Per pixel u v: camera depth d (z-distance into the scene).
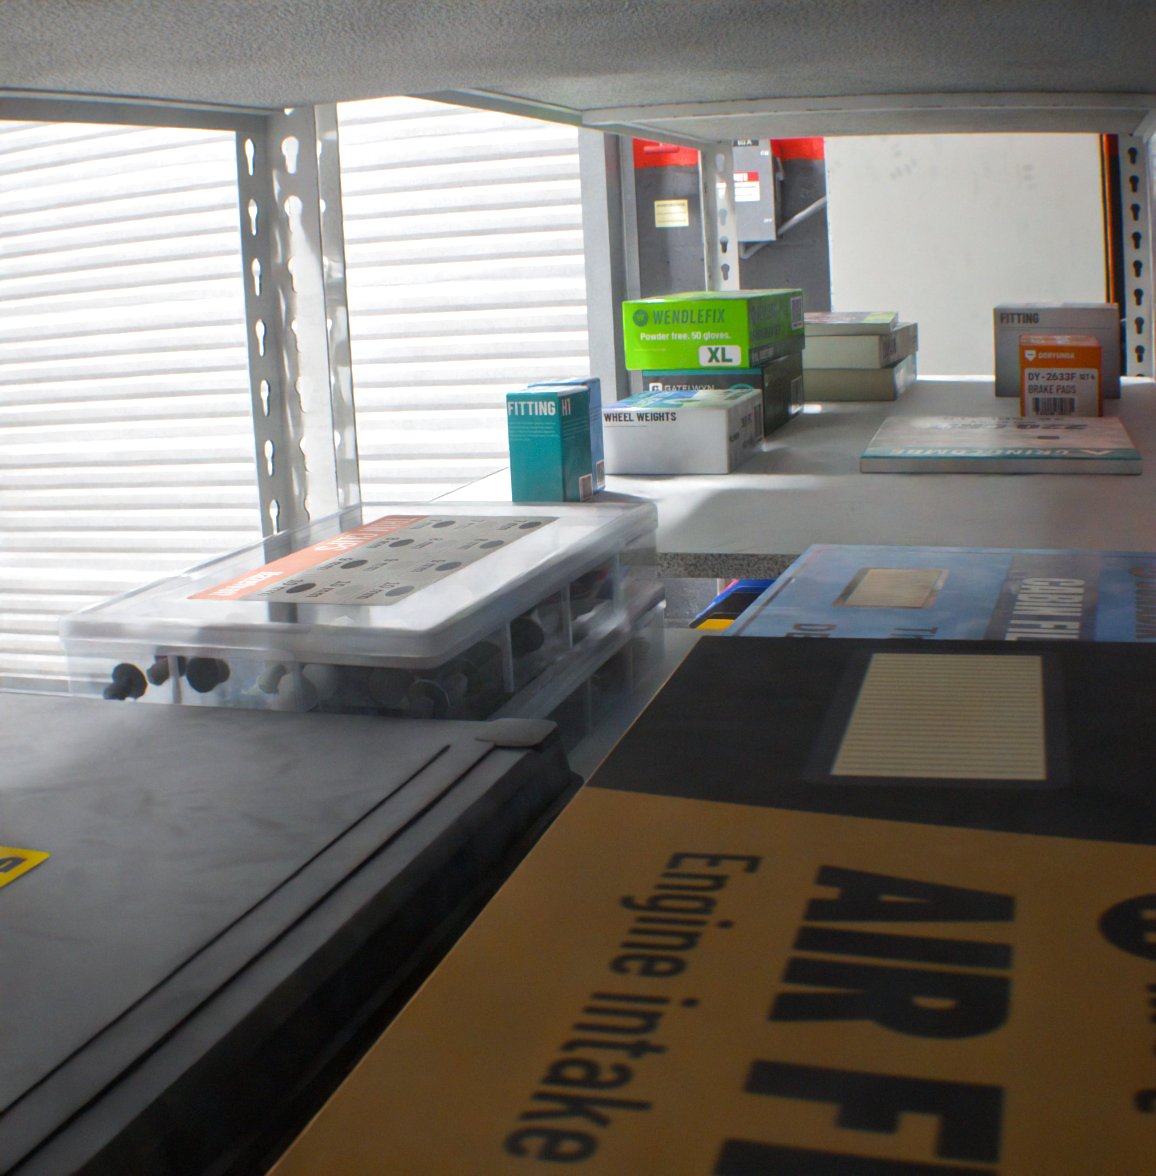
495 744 0.514
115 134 4.510
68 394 4.730
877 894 0.247
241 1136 0.317
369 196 4.296
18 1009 0.332
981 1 0.603
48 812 0.461
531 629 0.708
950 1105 0.182
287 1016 0.344
